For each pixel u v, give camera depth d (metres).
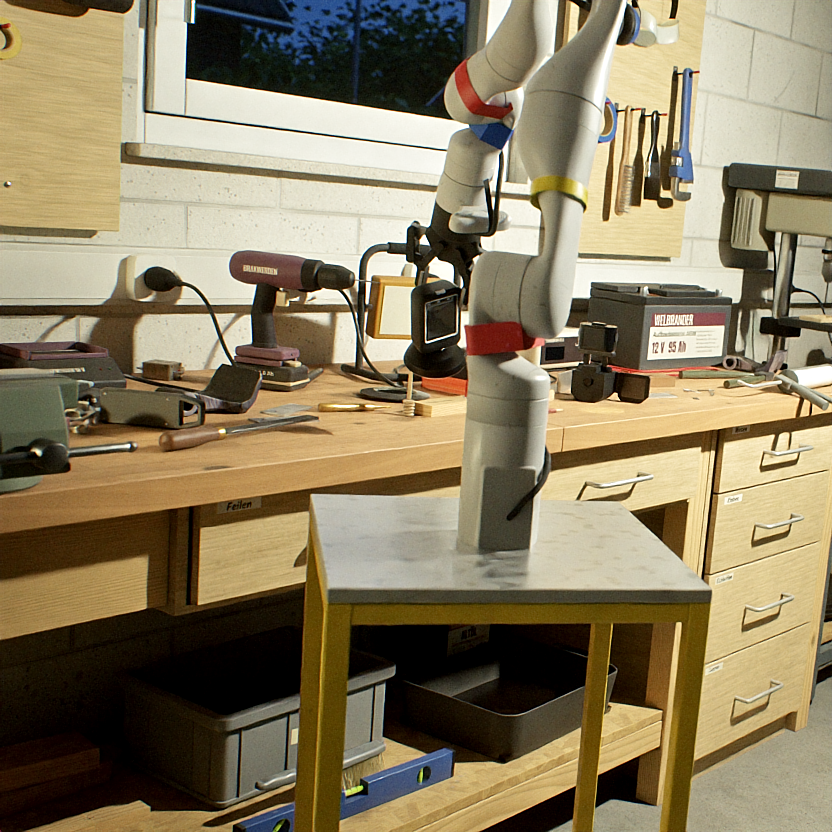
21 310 2.147
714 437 2.768
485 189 1.836
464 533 1.496
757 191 3.689
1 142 2.034
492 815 2.406
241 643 2.503
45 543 1.592
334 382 2.457
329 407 2.154
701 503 2.776
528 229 3.111
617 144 3.266
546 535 1.563
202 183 2.375
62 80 2.093
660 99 3.374
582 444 2.304
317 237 2.609
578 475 2.380
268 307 2.301
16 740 2.285
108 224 2.204
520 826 2.712
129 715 2.296
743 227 3.716
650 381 2.584
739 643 2.992
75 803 2.165
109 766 2.247
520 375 1.454
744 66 3.720
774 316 3.732
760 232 3.712
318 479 1.828
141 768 2.288
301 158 2.613
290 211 2.544
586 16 3.082
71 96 2.110
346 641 1.300
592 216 3.240
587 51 1.485
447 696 2.521
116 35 2.152
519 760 2.506
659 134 3.399
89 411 1.809
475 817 2.366
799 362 4.309
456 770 2.436
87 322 2.245
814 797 2.995
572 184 1.459
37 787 2.135
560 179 1.451
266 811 2.207
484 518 1.472
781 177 3.616
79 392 1.878
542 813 2.779
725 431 2.768
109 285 2.218
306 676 1.663
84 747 2.201
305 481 1.809
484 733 2.492
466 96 1.730
